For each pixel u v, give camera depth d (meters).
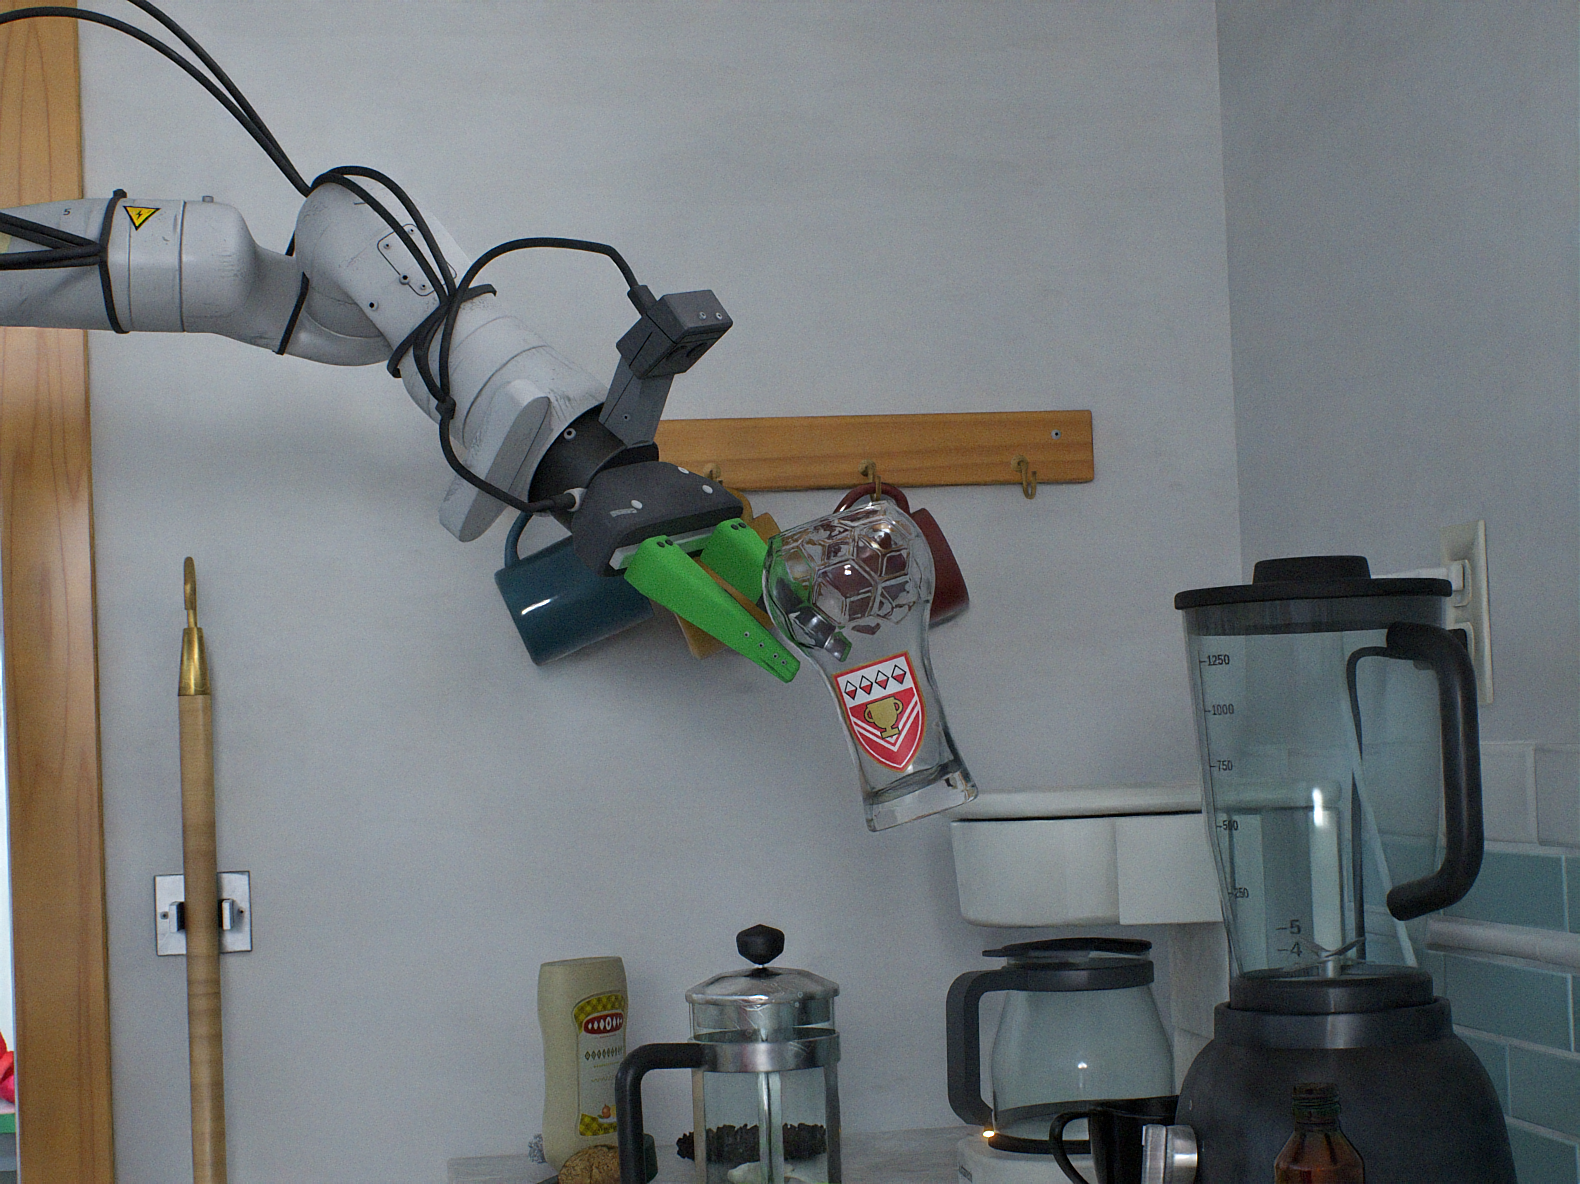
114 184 2.263
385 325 1.578
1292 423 2.257
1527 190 1.806
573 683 2.304
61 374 2.234
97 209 1.594
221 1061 2.206
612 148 2.327
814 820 2.330
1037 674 2.364
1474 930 1.895
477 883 2.285
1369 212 2.077
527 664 2.299
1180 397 2.393
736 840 2.319
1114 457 2.382
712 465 2.307
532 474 1.546
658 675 2.315
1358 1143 1.554
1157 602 2.382
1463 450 1.921
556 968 1.962
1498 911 1.864
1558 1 1.751
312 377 2.281
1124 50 2.397
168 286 1.590
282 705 2.267
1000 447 2.347
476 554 2.296
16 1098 2.227
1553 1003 1.784
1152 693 2.379
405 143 2.301
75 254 1.550
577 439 1.544
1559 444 1.772
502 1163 2.227
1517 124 1.817
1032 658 2.364
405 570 2.287
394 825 2.277
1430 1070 1.574
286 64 2.288
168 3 2.276
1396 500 2.044
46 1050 2.211
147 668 2.252
